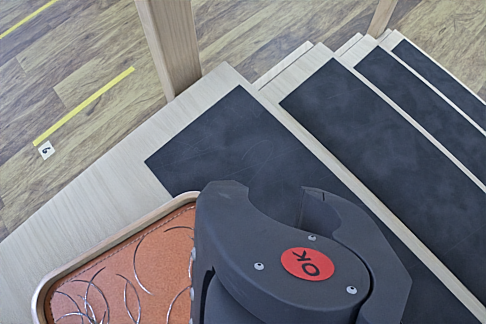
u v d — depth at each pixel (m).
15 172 1.077
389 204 0.554
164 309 0.340
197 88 0.468
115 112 1.169
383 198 0.559
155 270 0.356
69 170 1.080
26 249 0.377
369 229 0.130
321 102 0.637
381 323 0.080
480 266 0.508
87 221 0.392
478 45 1.314
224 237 0.113
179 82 0.483
